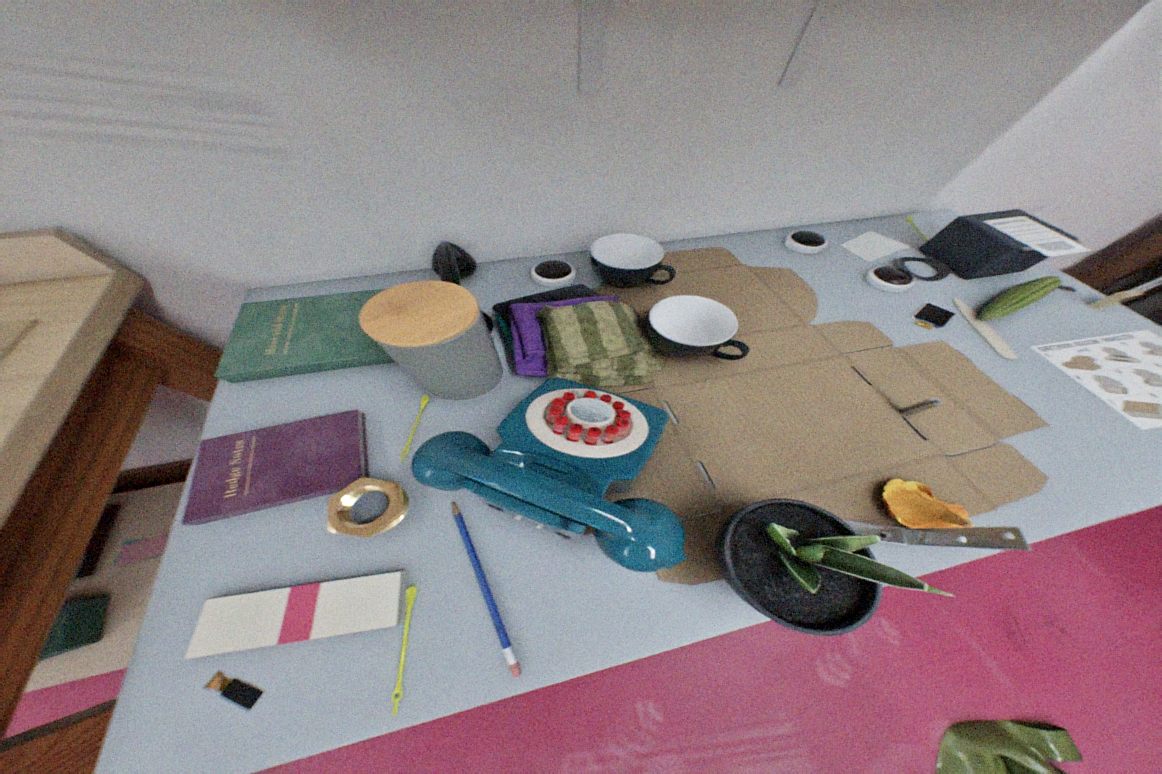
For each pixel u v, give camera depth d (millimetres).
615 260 552
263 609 282
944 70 442
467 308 311
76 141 327
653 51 359
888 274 537
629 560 239
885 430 397
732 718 803
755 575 254
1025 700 832
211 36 286
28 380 327
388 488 324
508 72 349
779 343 472
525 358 413
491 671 269
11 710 288
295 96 331
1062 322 512
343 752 758
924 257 600
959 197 678
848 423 401
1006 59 446
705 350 403
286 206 422
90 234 404
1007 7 391
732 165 503
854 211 650
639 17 332
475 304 314
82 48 277
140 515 857
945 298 538
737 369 444
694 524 333
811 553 237
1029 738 783
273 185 398
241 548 315
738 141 470
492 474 252
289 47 301
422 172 420
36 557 326
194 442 933
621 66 364
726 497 348
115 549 812
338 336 436
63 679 678
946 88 464
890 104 468
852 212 651
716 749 773
